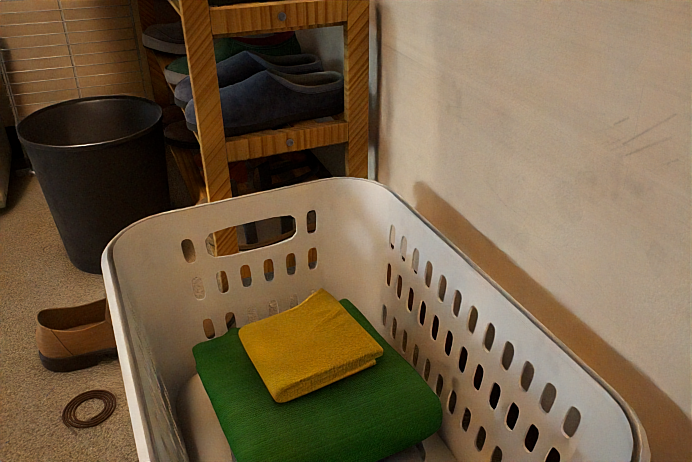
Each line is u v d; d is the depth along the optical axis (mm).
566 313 651
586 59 548
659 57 477
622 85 516
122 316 627
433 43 789
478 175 755
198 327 881
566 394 581
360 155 1015
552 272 658
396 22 872
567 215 616
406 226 818
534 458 636
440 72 788
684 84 461
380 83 965
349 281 948
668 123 482
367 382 695
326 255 927
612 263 571
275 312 1031
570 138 589
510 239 719
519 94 647
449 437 786
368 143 1063
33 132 1084
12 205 1348
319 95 982
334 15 881
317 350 704
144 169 1053
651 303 537
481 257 789
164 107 1581
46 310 910
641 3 482
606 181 557
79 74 1527
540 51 603
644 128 504
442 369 780
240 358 761
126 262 763
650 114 496
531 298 705
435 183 864
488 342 818
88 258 1101
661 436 559
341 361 684
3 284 1101
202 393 874
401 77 893
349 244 923
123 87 1583
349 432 645
